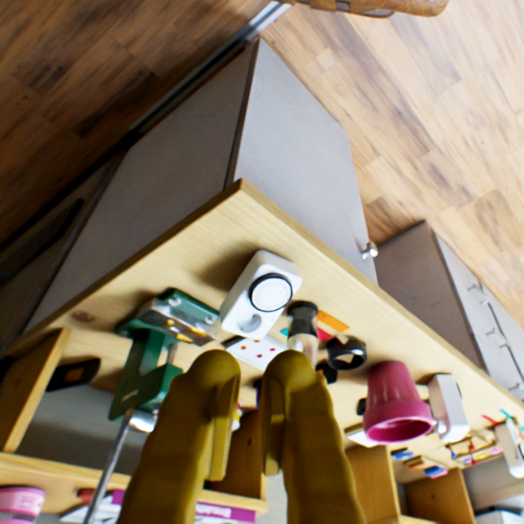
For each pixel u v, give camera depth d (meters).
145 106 1.250
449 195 1.646
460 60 1.270
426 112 1.379
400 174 1.544
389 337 0.803
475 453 1.309
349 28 1.167
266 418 0.186
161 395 0.546
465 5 1.162
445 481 1.429
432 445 1.257
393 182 1.566
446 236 1.808
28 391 0.588
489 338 1.430
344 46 1.200
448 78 1.306
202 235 0.564
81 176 1.363
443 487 1.422
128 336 0.676
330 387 0.916
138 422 0.537
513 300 2.217
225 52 1.169
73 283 0.735
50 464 0.551
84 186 1.231
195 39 1.138
